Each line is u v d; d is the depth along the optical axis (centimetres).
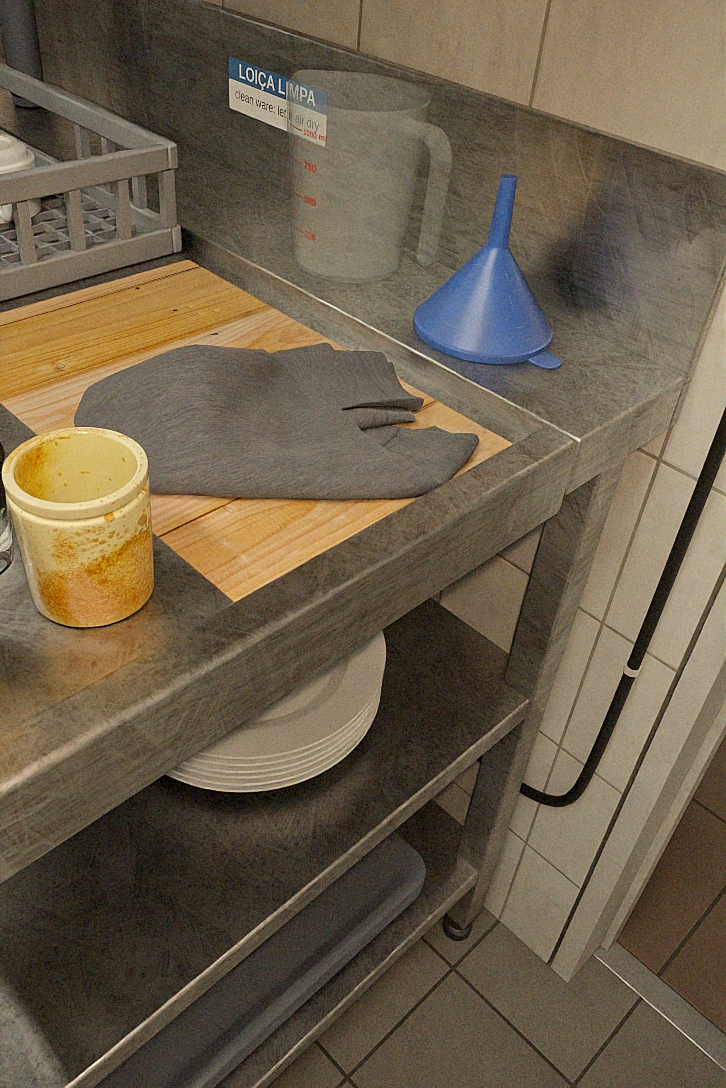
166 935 72.6
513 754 100.0
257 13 91.8
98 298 79.0
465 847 115.1
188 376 59.8
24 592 51.4
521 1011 121.3
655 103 67.1
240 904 75.1
